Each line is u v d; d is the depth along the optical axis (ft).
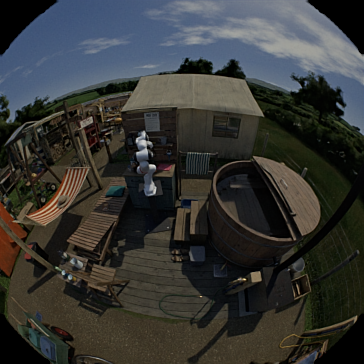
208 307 4.368
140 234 7.497
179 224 7.313
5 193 8.594
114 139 20.289
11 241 3.790
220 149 13.066
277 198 5.225
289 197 4.886
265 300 3.007
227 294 4.587
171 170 7.423
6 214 4.149
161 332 3.388
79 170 7.551
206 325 3.663
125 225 7.936
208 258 6.379
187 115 11.216
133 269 5.809
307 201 4.615
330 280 3.217
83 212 8.526
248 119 10.813
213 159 13.825
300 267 4.641
